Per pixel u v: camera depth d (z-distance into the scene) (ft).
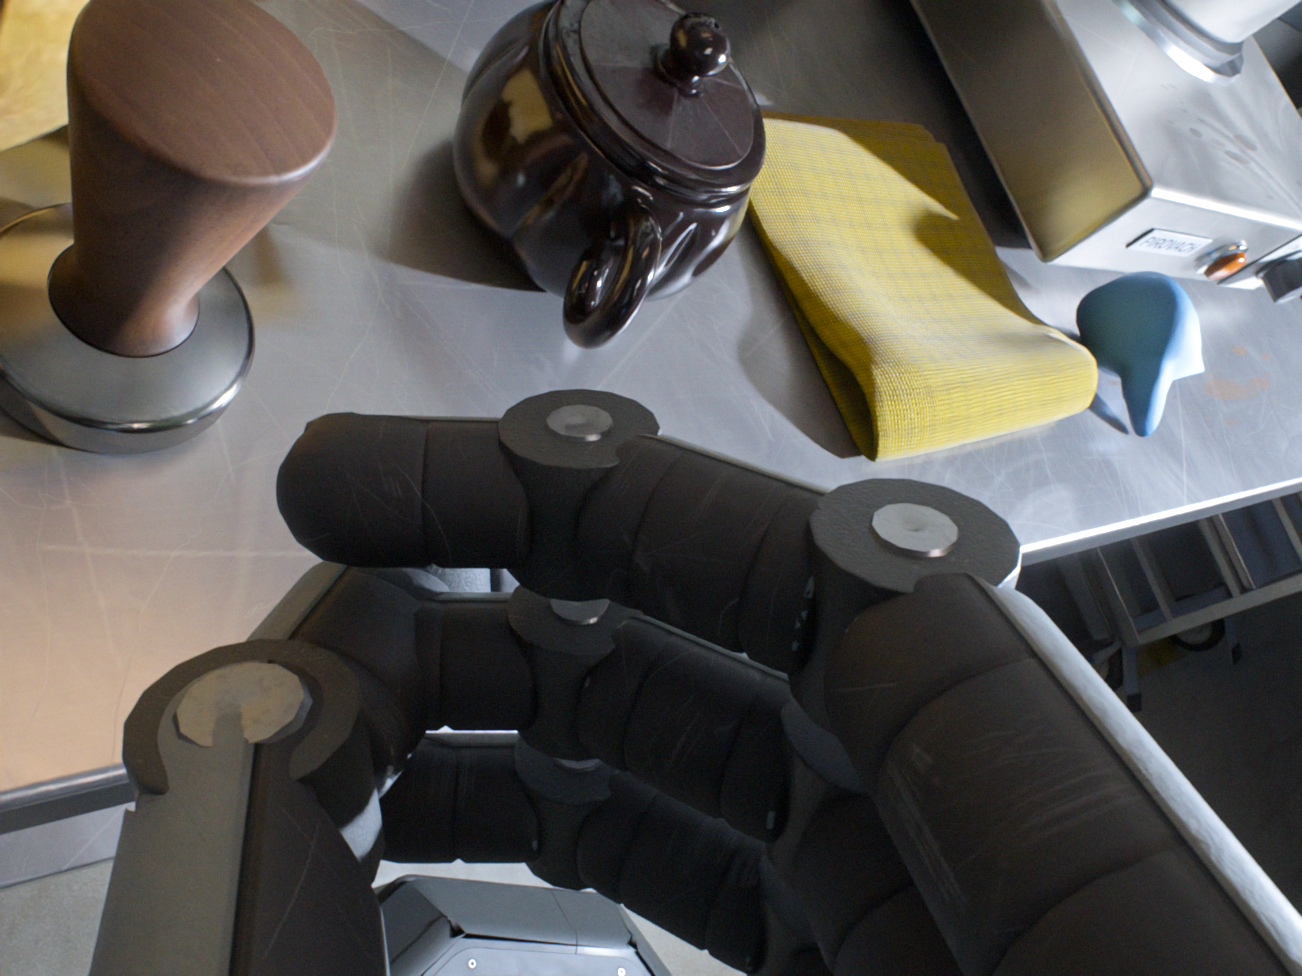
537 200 0.924
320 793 0.303
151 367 0.719
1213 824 0.210
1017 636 0.248
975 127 1.698
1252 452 1.959
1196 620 5.779
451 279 0.985
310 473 0.322
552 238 0.937
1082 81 1.554
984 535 0.286
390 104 1.031
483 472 0.322
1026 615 0.259
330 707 0.318
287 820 0.281
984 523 0.291
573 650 0.355
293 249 0.896
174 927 0.250
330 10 1.036
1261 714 7.841
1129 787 0.210
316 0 1.030
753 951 0.371
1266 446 2.015
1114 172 1.532
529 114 0.894
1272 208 1.828
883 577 0.268
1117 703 0.242
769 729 0.330
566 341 1.040
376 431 0.327
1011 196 1.662
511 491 0.322
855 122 1.547
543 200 0.921
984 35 1.666
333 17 1.034
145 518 0.733
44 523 0.693
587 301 0.939
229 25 0.571
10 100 0.650
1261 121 2.049
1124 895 0.190
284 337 0.856
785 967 0.355
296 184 0.578
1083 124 1.559
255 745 0.299
